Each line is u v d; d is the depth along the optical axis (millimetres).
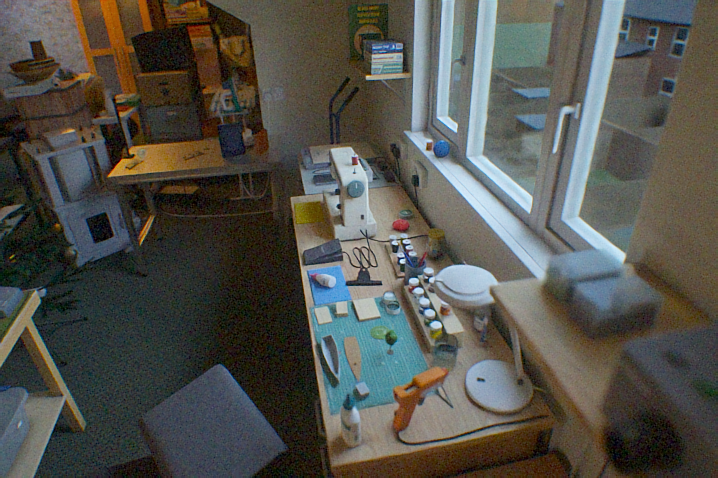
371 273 1719
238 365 2328
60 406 1820
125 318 2665
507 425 1129
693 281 744
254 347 2439
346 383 1260
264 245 3349
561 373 626
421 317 1443
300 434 1967
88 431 1985
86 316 2649
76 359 2376
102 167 3007
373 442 1100
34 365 2338
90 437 1957
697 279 735
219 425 1316
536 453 1367
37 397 1855
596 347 667
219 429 1305
